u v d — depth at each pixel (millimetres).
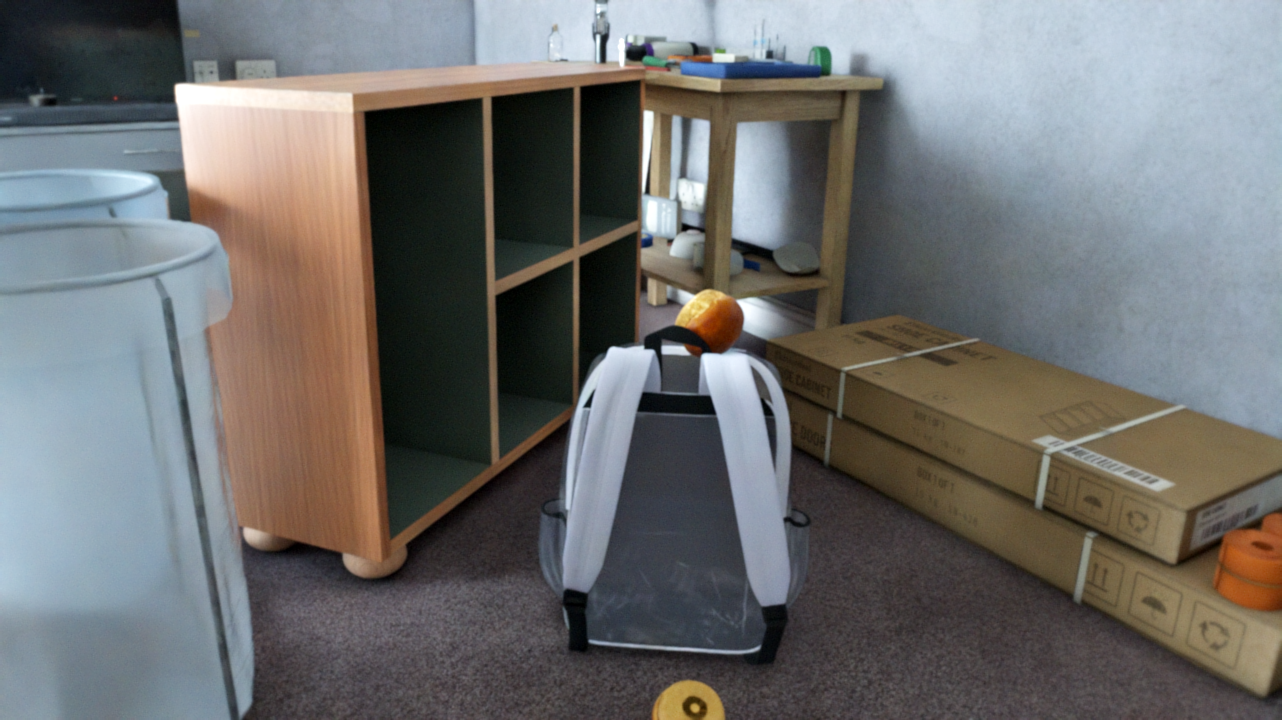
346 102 1345
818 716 1321
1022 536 1667
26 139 3207
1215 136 1748
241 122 1422
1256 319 1736
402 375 1871
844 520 1848
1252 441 1668
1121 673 1419
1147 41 1826
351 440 1513
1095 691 1380
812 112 2330
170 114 3439
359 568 1588
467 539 1751
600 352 2476
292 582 1604
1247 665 1368
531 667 1409
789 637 1491
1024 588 1634
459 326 1790
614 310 2428
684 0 3008
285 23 3905
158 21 3500
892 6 2329
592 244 2122
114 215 1337
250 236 1475
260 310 1509
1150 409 1801
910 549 1750
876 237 2486
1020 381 1931
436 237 1755
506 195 2065
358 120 1359
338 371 1484
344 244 1414
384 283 1826
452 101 1667
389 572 1605
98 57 3435
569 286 2069
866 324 2276
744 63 2358
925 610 1567
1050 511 1625
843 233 2470
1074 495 1577
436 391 1851
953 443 1767
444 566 1663
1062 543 1601
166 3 3497
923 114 2301
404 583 1610
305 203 1419
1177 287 1850
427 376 1849
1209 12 1723
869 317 2549
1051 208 2053
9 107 3505
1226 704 1355
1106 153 1930
